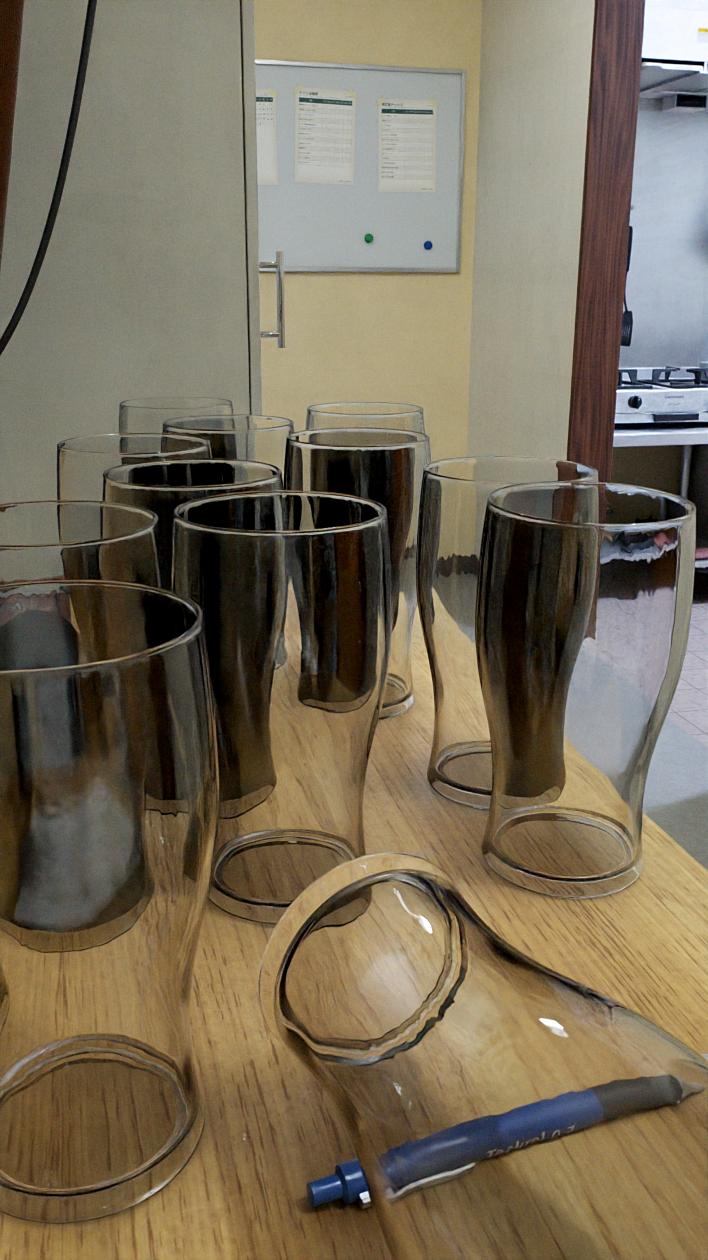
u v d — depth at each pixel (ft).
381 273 12.521
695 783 8.264
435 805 1.722
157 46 4.921
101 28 4.848
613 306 10.204
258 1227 0.951
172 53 4.943
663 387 12.199
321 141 11.920
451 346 12.961
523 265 11.346
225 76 5.022
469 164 12.401
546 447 11.101
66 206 5.022
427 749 1.929
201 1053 1.166
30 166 4.940
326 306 12.483
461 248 12.654
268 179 11.905
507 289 11.801
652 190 12.981
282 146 11.845
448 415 13.198
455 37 11.973
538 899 1.461
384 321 12.688
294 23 11.555
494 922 1.407
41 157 4.940
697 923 1.407
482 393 12.735
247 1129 1.061
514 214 11.481
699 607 12.777
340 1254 0.925
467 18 11.945
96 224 5.074
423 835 1.629
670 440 11.805
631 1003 1.250
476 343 12.812
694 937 1.377
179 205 5.135
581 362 10.290
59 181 1.757
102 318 5.199
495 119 11.800
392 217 12.335
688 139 12.905
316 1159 1.025
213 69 5.002
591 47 9.600
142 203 5.094
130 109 4.969
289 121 11.788
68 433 5.315
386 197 12.256
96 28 4.843
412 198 12.326
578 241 10.098
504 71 11.478
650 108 12.665
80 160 4.981
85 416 5.310
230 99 5.055
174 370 5.346
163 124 5.019
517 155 11.302
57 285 5.110
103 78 4.907
